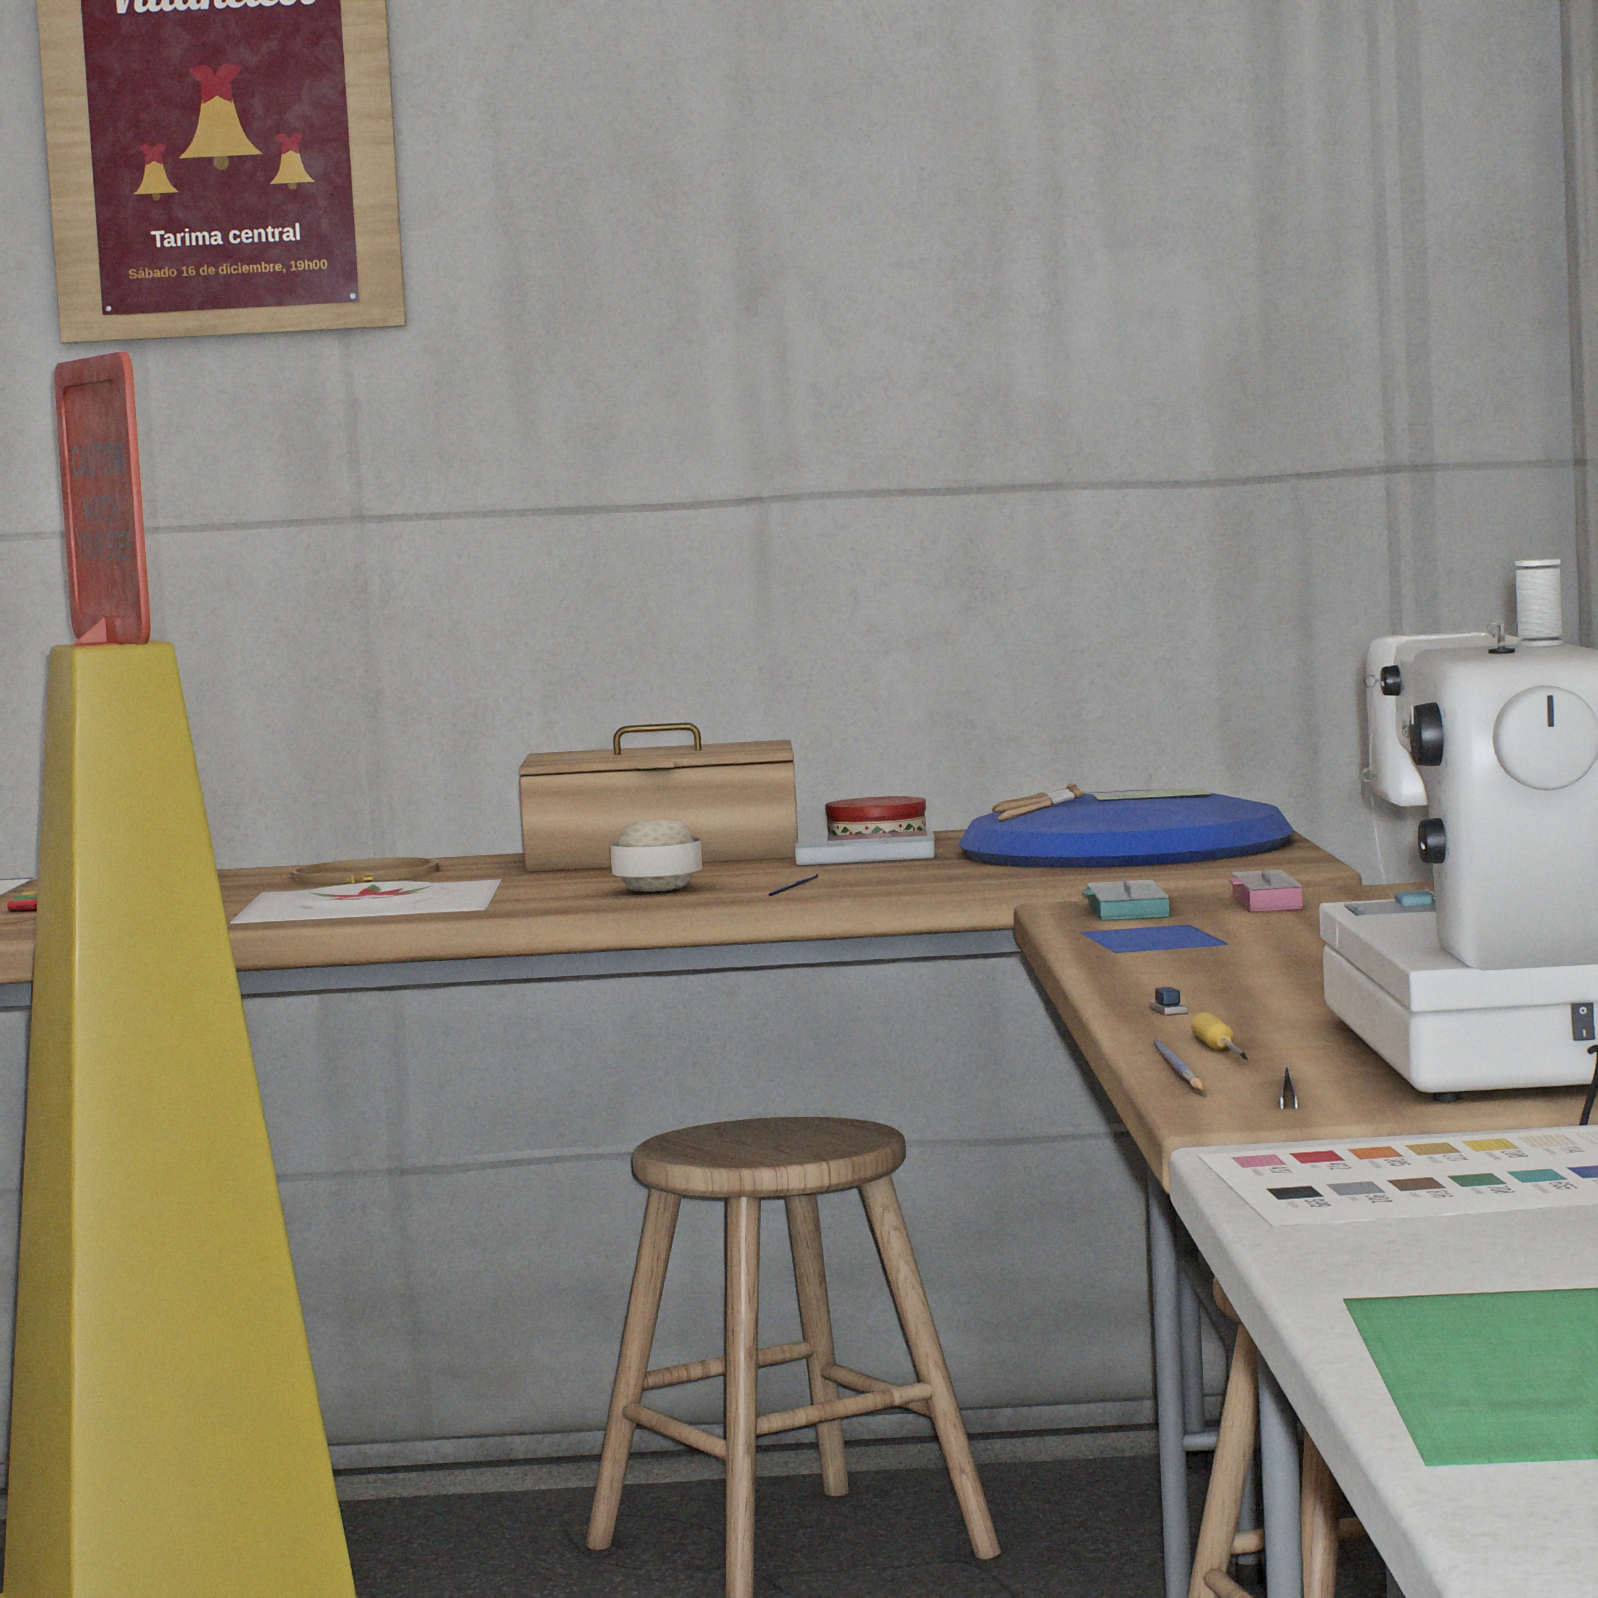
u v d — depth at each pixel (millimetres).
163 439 4223
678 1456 4305
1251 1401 3209
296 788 4263
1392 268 4233
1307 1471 3029
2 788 4258
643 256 4215
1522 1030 2327
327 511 4231
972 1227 4332
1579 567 4240
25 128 4186
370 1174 4309
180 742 3226
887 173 4212
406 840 4269
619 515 4240
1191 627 4265
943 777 4281
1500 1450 1542
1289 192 4221
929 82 4201
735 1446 3713
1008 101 4204
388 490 4228
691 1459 4286
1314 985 2858
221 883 3994
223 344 4212
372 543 4234
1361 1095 2379
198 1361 3214
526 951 3564
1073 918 3333
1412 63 4211
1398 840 4297
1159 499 4250
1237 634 4268
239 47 4163
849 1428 4337
